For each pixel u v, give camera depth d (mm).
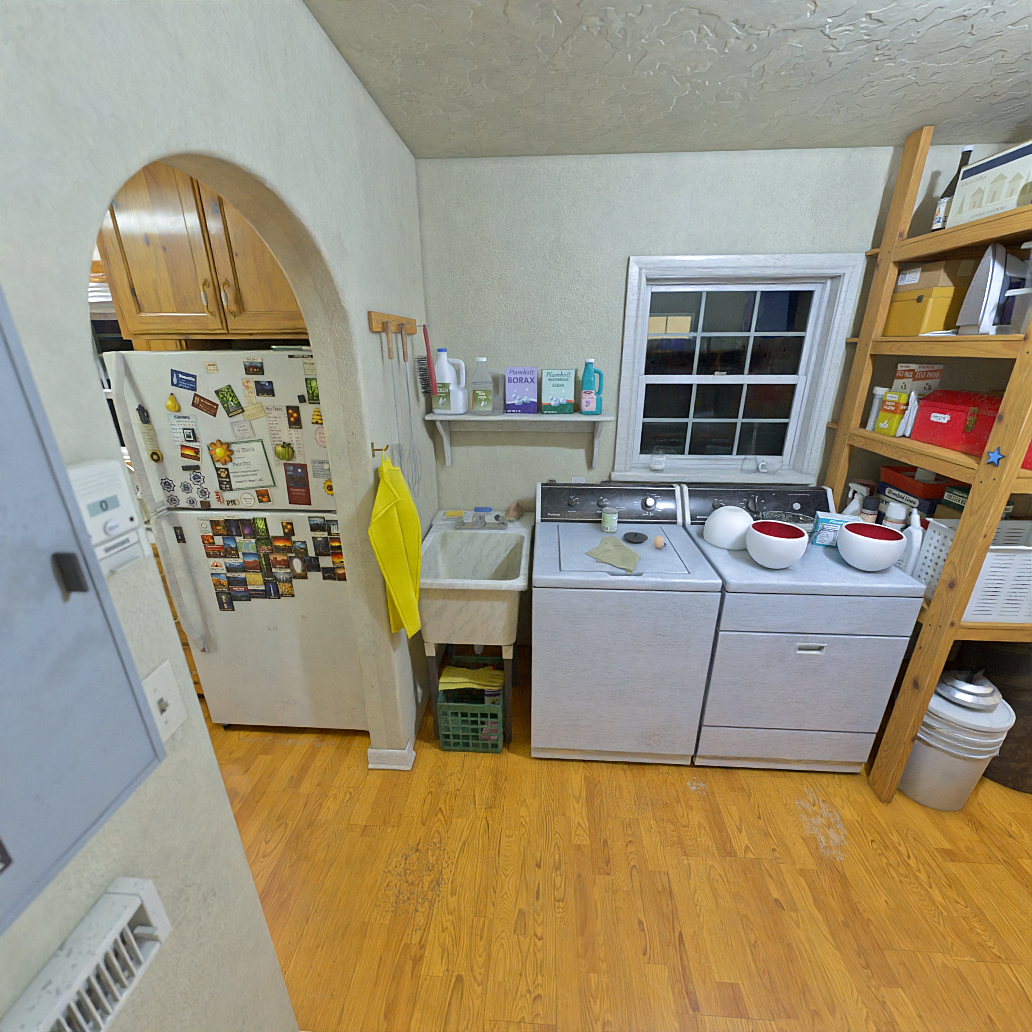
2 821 401
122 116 611
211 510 1751
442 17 1101
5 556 400
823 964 1335
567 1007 1251
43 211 518
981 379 2107
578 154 1899
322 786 1879
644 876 1557
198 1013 777
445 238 2039
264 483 1680
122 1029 635
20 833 416
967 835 1683
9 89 483
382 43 1195
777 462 2321
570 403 2115
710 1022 1222
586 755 1958
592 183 1936
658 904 1479
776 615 1655
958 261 1631
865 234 1941
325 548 1755
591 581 1650
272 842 1668
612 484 2216
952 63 1289
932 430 1702
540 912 1460
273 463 1652
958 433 1594
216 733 2137
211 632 1928
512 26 1133
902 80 1372
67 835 457
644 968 1328
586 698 1834
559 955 1357
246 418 1598
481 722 2176
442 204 1995
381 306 1577
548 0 1048
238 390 1568
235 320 1609
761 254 1970
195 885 766
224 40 799
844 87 1408
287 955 1359
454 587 1732
